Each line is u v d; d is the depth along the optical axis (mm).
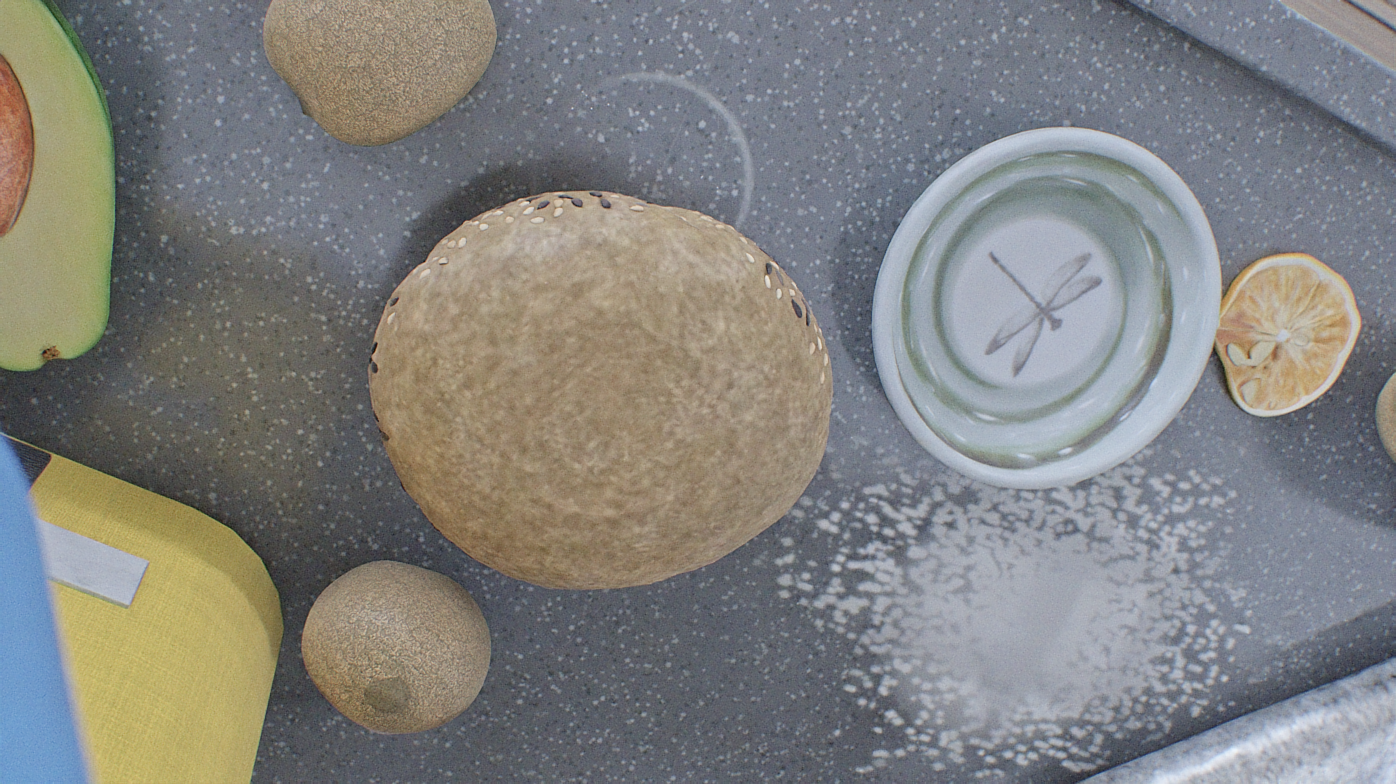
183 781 263
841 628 404
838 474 388
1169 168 348
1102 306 373
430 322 312
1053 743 428
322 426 363
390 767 398
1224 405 399
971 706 419
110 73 326
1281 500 412
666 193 356
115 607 298
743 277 319
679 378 317
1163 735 435
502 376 311
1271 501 412
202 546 344
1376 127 361
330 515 371
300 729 390
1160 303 372
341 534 373
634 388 316
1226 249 383
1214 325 363
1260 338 390
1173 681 428
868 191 363
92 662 275
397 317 316
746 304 318
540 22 337
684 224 319
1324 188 381
